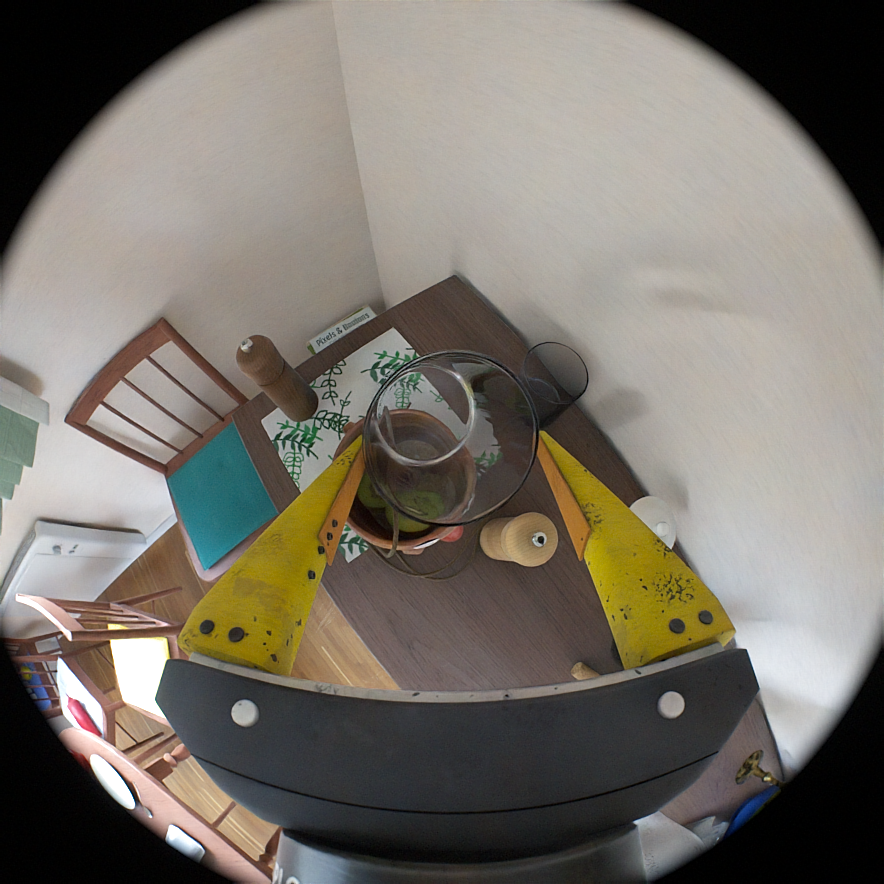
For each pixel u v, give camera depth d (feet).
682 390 0.994
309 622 3.772
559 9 0.305
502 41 0.506
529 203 1.042
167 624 2.318
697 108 0.334
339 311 3.185
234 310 2.282
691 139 0.415
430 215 1.644
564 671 1.258
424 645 1.293
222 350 2.525
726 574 1.185
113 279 1.260
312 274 2.543
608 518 0.334
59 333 1.134
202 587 3.800
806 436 0.585
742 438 0.834
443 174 1.289
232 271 1.969
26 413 0.930
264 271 2.180
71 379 1.432
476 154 1.037
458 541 1.415
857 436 0.409
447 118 0.970
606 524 0.326
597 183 0.751
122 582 3.685
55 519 1.979
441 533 0.987
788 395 0.599
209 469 2.653
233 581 0.260
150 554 3.863
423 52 0.709
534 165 0.881
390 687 3.575
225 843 0.954
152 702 1.956
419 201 1.623
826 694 0.569
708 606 0.209
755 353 0.648
